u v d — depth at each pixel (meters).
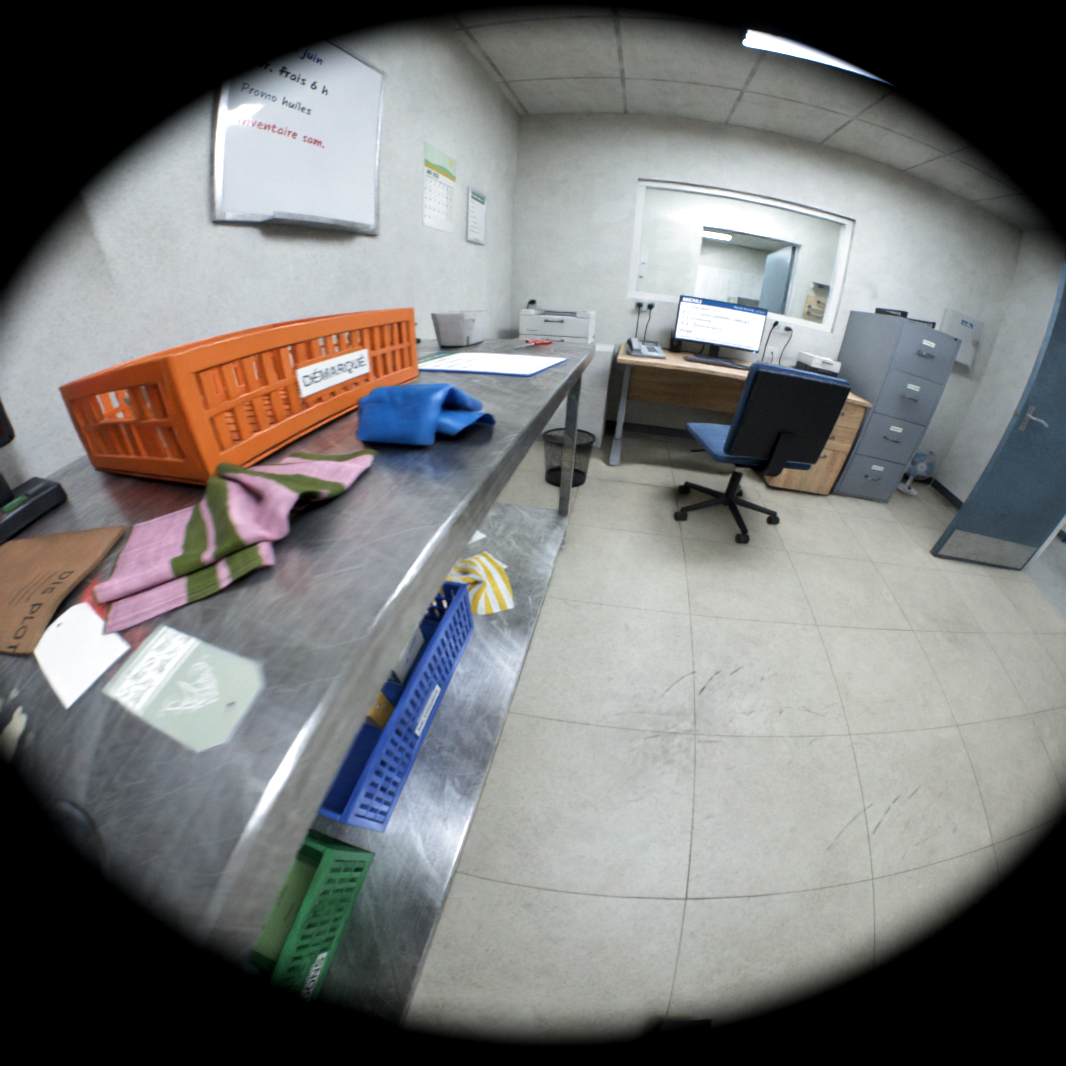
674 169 1.534
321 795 0.124
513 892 0.539
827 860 0.538
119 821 0.061
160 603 0.160
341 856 0.367
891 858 0.490
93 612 0.142
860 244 1.561
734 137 1.287
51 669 0.102
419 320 1.342
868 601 1.347
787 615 1.295
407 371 0.541
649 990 0.314
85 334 0.301
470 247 1.532
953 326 1.630
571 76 0.918
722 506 1.954
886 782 0.692
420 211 1.052
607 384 2.201
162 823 0.069
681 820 0.695
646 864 0.600
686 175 1.548
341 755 0.143
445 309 1.515
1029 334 1.279
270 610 0.171
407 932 0.342
